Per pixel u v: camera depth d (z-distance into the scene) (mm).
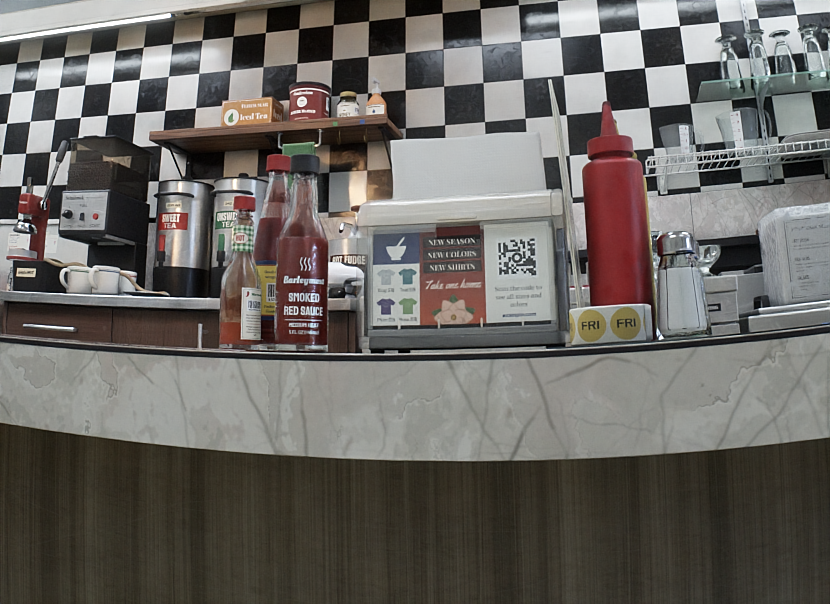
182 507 449
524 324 678
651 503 399
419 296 708
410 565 412
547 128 2615
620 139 732
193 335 2006
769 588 366
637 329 501
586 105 2615
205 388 345
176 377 349
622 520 399
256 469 450
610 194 707
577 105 2621
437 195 800
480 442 313
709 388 301
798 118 2443
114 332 2053
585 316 511
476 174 800
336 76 2846
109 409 349
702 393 301
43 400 358
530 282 694
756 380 298
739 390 298
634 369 311
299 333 690
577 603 386
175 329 2022
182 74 2991
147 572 436
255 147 2776
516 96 2677
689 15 2650
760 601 365
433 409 322
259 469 450
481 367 324
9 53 3236
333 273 2020
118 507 456
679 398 303
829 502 377
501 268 704
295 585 419
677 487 399
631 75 2618
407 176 807
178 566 435
